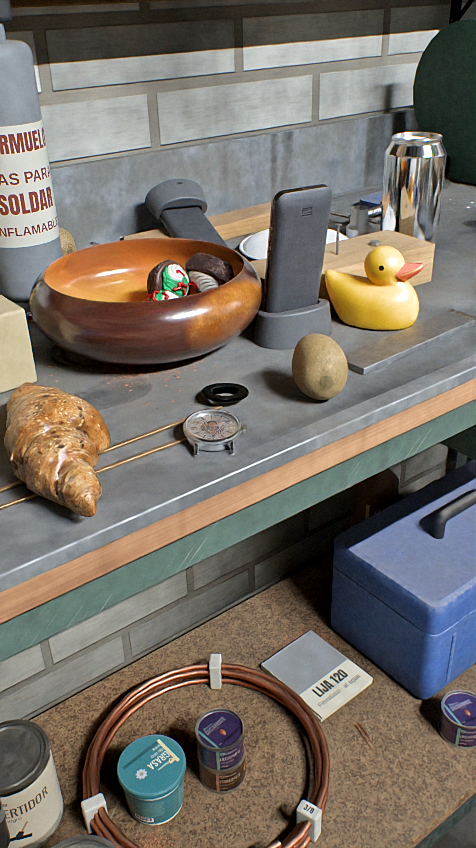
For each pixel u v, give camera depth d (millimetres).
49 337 617
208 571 1342
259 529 555
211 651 1287
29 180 716
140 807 1000
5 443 483
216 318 595
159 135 956
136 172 927
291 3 997
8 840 892
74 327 588
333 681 1212
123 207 935
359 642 1261
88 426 487
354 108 1130
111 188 916
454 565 1159
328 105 1099
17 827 964
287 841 966
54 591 441
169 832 1015
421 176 809
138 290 738
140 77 912
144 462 507
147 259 748
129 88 909
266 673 1242
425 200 823
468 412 666
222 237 942
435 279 799
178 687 1212
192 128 980
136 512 458
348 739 1130
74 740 1143
